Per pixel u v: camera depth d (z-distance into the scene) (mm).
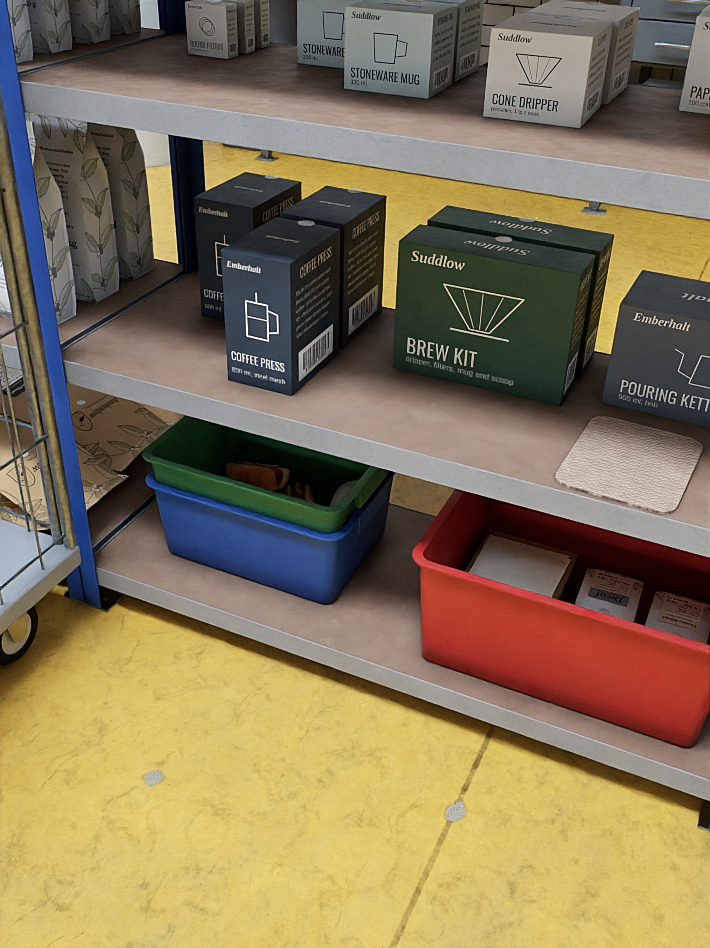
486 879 1419
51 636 1819
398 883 1410
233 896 1388
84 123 1645
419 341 1554
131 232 1841
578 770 1587
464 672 1618
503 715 1565
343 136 1192
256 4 1562
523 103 1225
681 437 1428
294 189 1700
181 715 1666
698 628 1625
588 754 1528
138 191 1829
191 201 1870
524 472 1349
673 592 1783
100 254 1766
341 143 1198
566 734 1527
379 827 1488
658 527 1274
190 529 1799
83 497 1738
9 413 2064
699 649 1367
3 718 1652
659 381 1459
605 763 1522
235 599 1766
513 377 1514
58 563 1683
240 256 1425
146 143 4223
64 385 1616
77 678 1732
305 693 1714
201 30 1515
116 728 1639
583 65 1176
